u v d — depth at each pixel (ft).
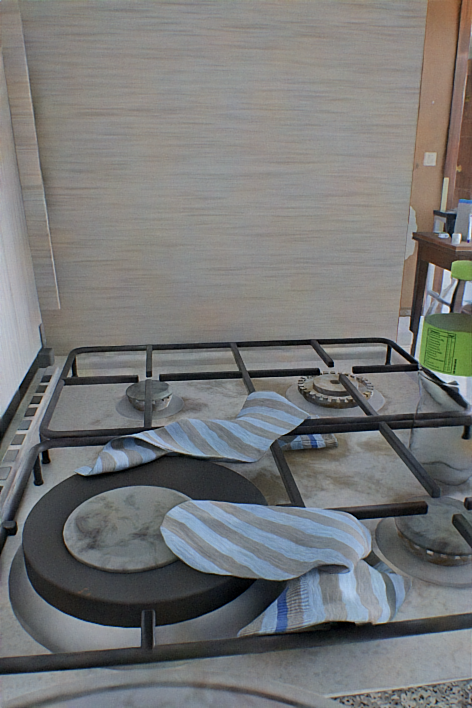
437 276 13.615
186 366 2.735
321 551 1.212
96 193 2.555
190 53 2.415
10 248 2.127
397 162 2.683
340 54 2.492
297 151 2.608
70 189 2.534
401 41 2.506
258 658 1.156
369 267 2.836
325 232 2.750
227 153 2.571
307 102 2.542
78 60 2.367
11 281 2.106
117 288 2.709
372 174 2.686
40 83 2.377
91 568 1.212
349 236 2.771
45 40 2.325
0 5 2.129
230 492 1.494
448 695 0.928
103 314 2.741
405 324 13.267
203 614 1.178
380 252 2.818
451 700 0.919
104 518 1.338
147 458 1.610
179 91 2.459
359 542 1.246
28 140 2.303
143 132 2.496
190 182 2.592
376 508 1.433
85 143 2.479
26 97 2.249
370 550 1.441
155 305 2.760
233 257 2.732
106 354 2.808
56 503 1.436
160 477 1.559
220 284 2.767
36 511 1.402
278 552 1.258
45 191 2.523
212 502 1.421
